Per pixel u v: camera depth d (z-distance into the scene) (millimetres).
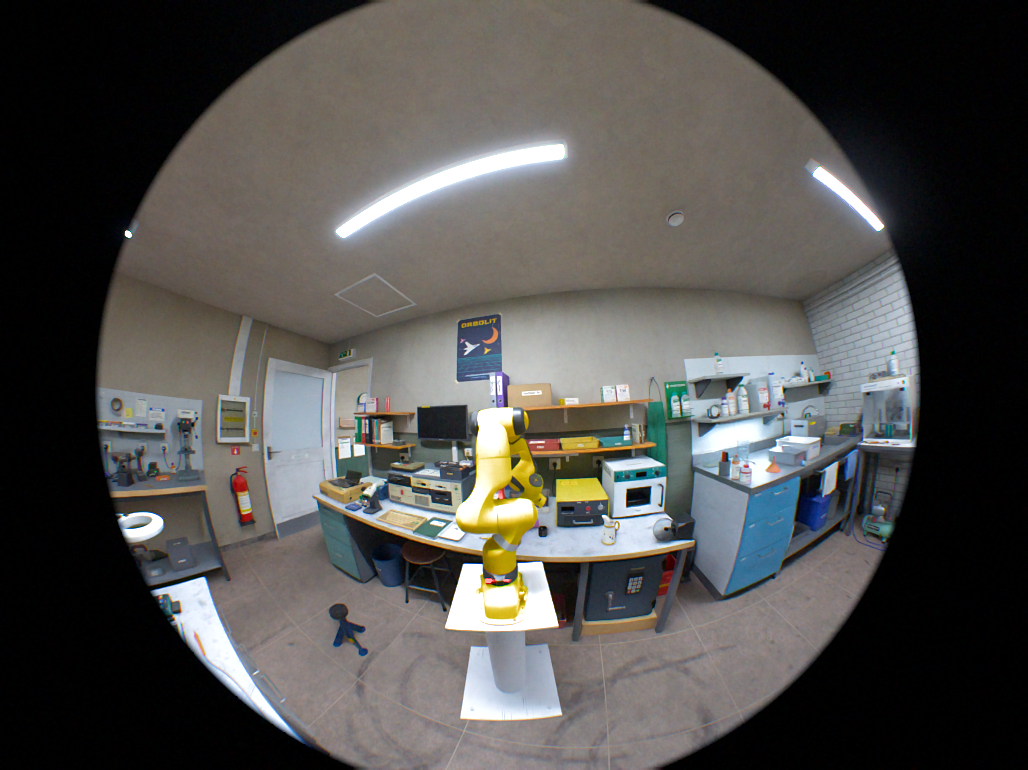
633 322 1490
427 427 1692
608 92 239
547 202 798
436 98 280
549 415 1565
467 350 1789
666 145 375
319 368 2156
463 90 266
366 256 1024
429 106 305
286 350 1679
